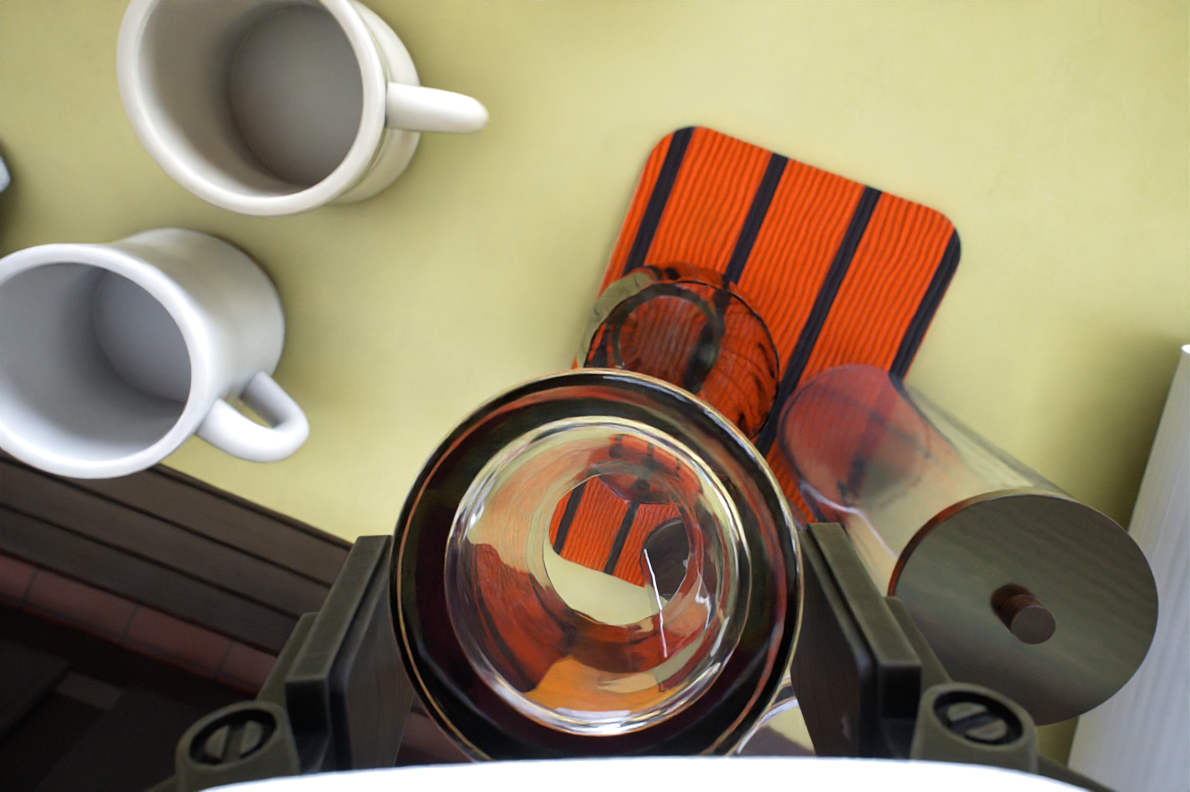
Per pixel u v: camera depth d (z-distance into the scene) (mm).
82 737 1284
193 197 427
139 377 434
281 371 445
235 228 430
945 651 280
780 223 424
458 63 412
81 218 429
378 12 408
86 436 376
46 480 1454
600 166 422
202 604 1500
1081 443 450
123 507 1464
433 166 422
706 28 408
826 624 134
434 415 449
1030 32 409
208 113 371
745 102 415
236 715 116
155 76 337
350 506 460
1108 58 411
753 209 423
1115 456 452
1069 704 283
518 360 443
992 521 270
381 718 137
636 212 423
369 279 434
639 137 419
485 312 438
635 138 419
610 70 412
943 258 427
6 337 366
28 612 1502
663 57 411
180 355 432
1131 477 454
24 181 426
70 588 1493
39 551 1480
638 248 427
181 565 1485
